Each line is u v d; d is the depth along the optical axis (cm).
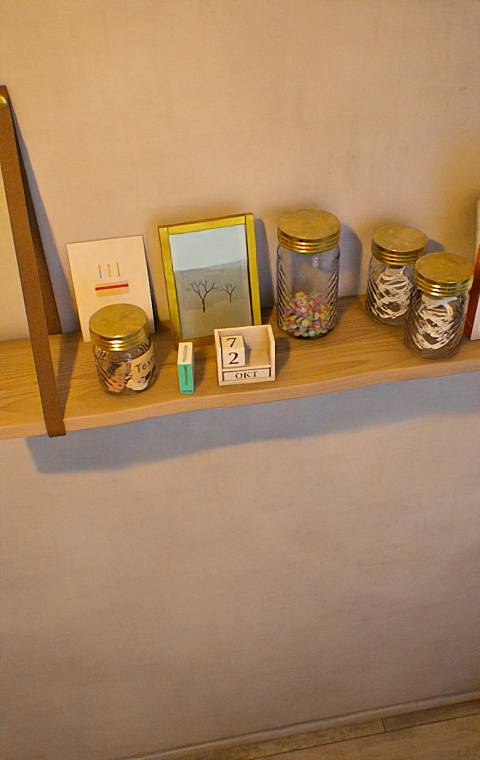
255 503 144.3
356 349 105.3
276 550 155.1
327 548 157.8
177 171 98.3
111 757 201.2
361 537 157.5
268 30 89.0
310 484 143.6
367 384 102.4
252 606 166.8
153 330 109.6
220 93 92.7
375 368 101.9
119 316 95.8
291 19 88.7
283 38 89.9
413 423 137.7
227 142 96.9
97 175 96.7
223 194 101.5
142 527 142.8
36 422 96.0
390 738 208.7
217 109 94.0
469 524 161.5
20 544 139.7
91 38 86.1
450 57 95.0
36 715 180.3
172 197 100.5
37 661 165.6
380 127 99.4
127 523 141.3
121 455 129.6
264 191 102.3
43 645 162.0
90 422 97.3
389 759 204.4
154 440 128.7
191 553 150.7
